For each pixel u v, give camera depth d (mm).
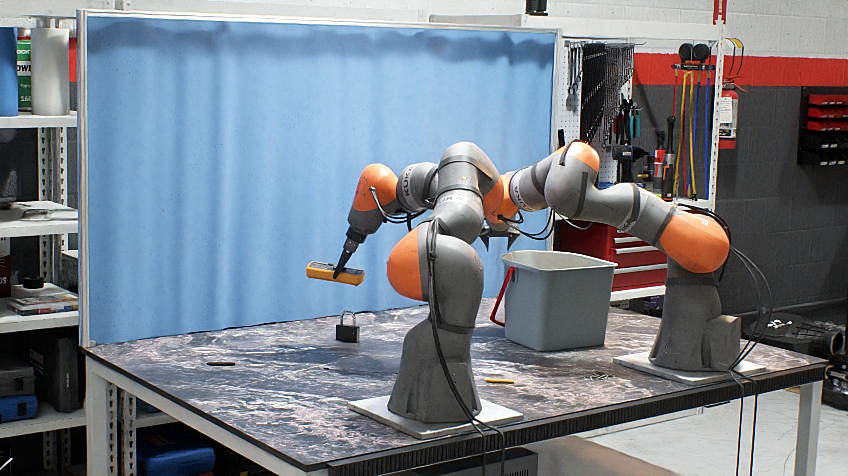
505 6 5958
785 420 6047
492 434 3150
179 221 4057
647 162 6601
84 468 4879
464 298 3171
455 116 4659
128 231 3951
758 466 5359
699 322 3753
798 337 6589
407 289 3197
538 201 3875
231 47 4083
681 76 6711
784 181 7326
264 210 4240
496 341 4133
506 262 4108
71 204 4853
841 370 6409
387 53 4438
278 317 4333
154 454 4506
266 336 4113
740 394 3711
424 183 3631
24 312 4178
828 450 5600
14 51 4053
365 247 4509
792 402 6365
